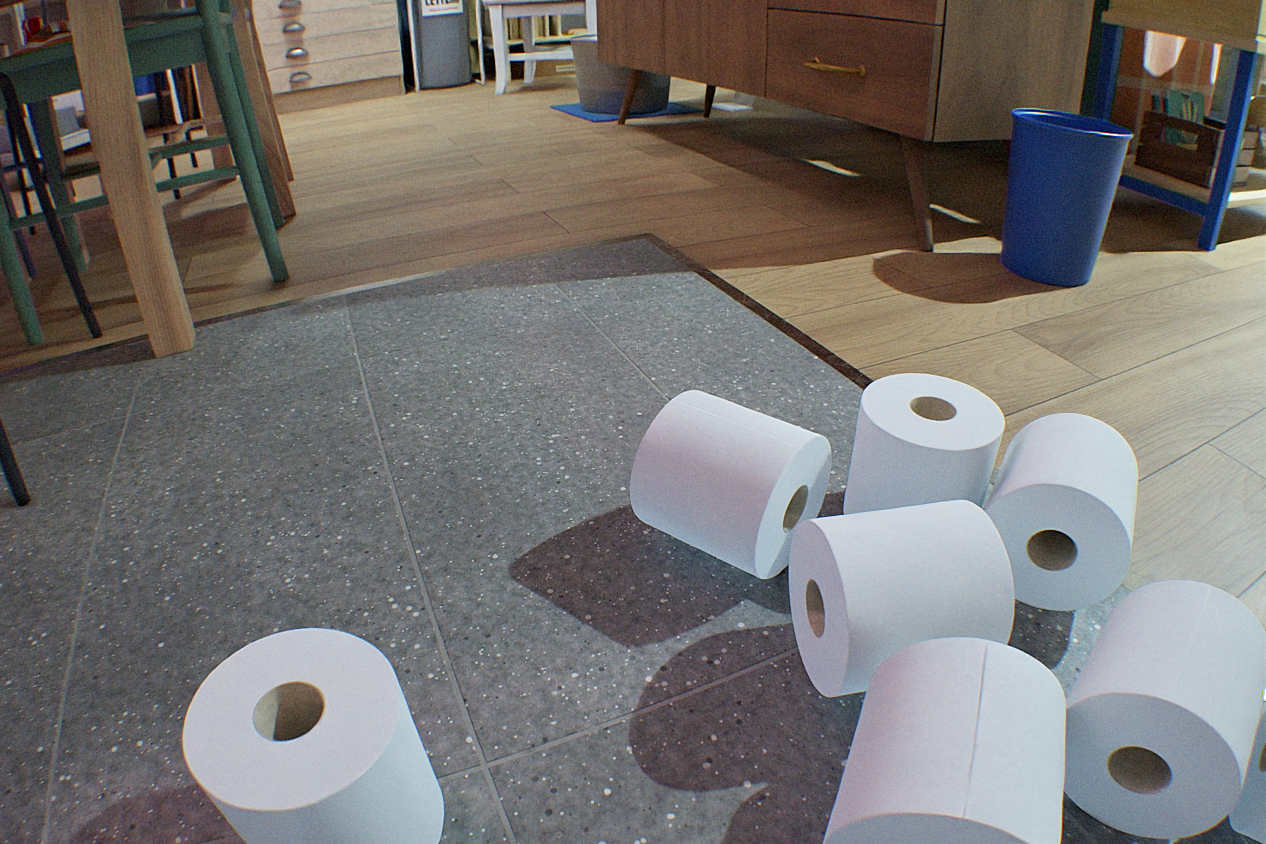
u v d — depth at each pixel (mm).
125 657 501
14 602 541
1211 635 356
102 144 792
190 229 1513
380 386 864
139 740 438
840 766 436
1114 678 358
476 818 410
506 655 523
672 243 1270
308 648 382
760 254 1220
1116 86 1560
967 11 1011
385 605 564
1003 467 573
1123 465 520
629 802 421
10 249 938
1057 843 293
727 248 1246
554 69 3554
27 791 388
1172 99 1382
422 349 945
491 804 419
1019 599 546
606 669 512
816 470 576
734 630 541
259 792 303
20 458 738
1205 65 1676
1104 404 800
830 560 443
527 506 670
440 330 992
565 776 437
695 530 559
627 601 569
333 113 2904
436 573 596
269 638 387
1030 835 281
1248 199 1314
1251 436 732
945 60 1039
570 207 1474
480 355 926
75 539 619
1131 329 978
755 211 1432
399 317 1034
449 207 1510
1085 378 854
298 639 387
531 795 425
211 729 331
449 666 514
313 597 569
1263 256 1310
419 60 3262
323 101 3109
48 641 507
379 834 339
